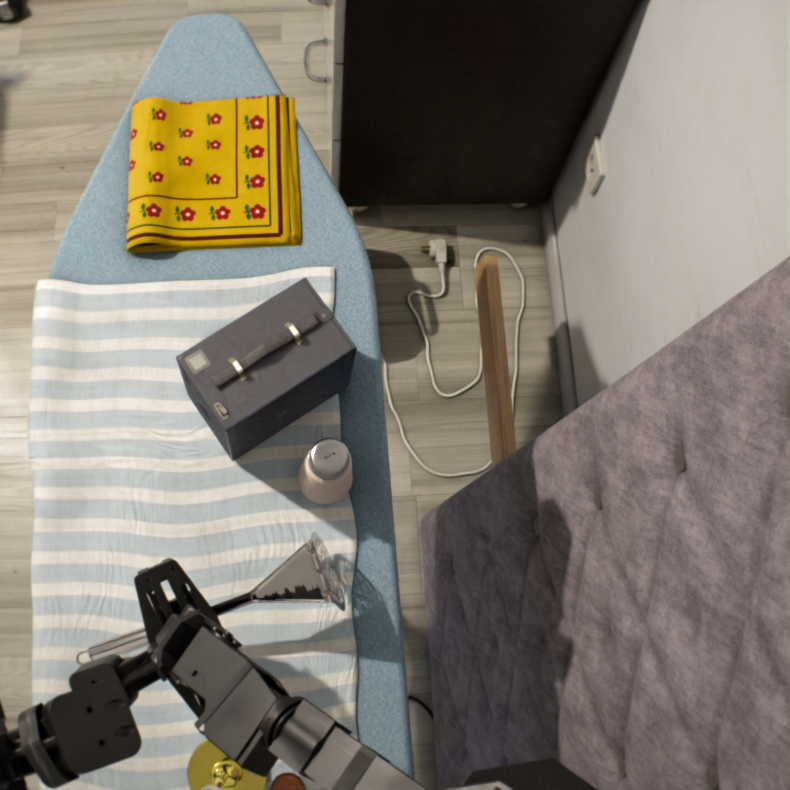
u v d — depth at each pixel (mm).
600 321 1771
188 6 2245
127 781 958
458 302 2076
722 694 861
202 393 936
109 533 1029
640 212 1520
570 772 982
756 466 815
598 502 1152
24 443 1932
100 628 1000
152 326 1095
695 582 910
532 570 1320
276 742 691
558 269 2031
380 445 1076
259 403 939
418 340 2047
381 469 1068
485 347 1767
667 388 966
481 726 1518
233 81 1192
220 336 953
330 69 1693
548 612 1262
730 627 849
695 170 1284
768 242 1081
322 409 1080
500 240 2122
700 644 898
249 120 1172
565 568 1210
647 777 980
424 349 2042
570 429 1203
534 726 1306
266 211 1139
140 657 834
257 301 1110
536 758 1292
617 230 1643
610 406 1093
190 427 1067
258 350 943
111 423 1062
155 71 1190
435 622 1779
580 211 1865
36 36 2200
